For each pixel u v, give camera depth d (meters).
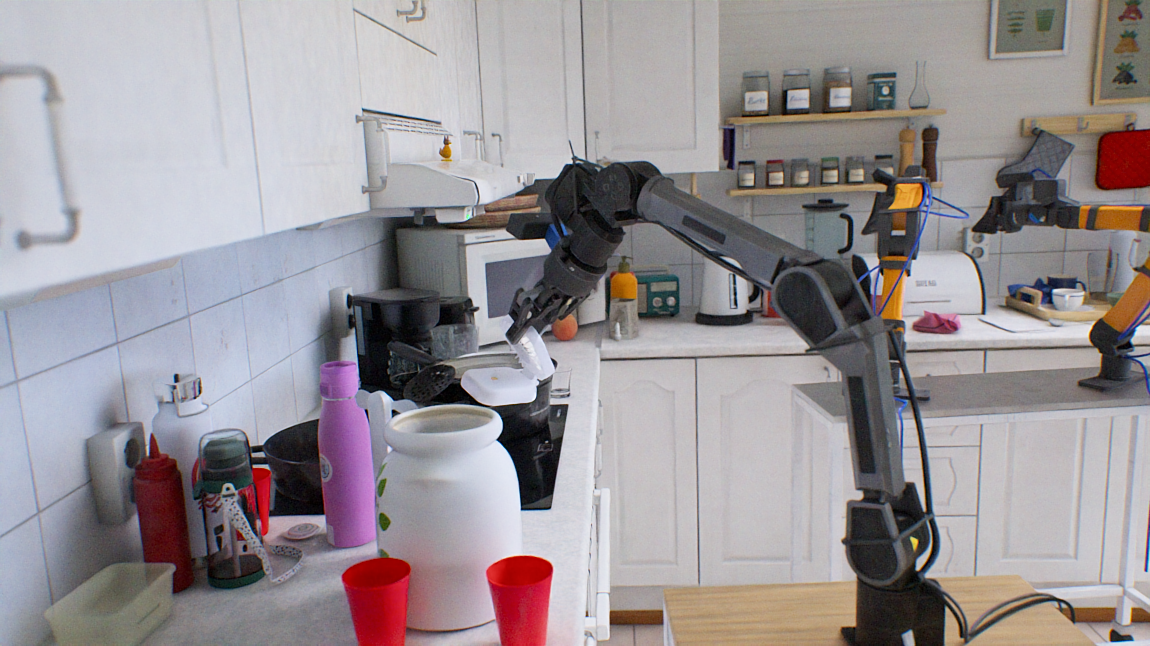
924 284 2.789
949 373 2.522
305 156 1.037
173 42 0.728
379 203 1.294
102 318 1.195
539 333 1.276
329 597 1.137
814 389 2.271
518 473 1.536
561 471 1.550
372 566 1.030
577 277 1.161
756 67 2.956
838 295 0.957
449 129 1.939
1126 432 2.534
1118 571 2.615
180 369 1.399
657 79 2.650
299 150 1.013
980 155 2.982
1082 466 2.560
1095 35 2.897
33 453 1.051
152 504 1.135
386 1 1.424
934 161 2.901
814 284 0.932
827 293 0.929
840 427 2.047
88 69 0.610
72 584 1.118
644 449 2.602
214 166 0.801
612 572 2.681
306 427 1.636
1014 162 2.975
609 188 1.095
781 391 2.552
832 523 2.091
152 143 0.690
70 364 1.124
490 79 2.432
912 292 2.784
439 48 1.852
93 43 0.617
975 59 2.925
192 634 1.063
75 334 1.136
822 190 2.904
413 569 1.033
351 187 1.201
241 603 1.132
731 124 2.750
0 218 0.465
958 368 2.518
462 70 2.131
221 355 1.542
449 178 1.283
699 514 2.635
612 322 2.624
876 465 0.941
